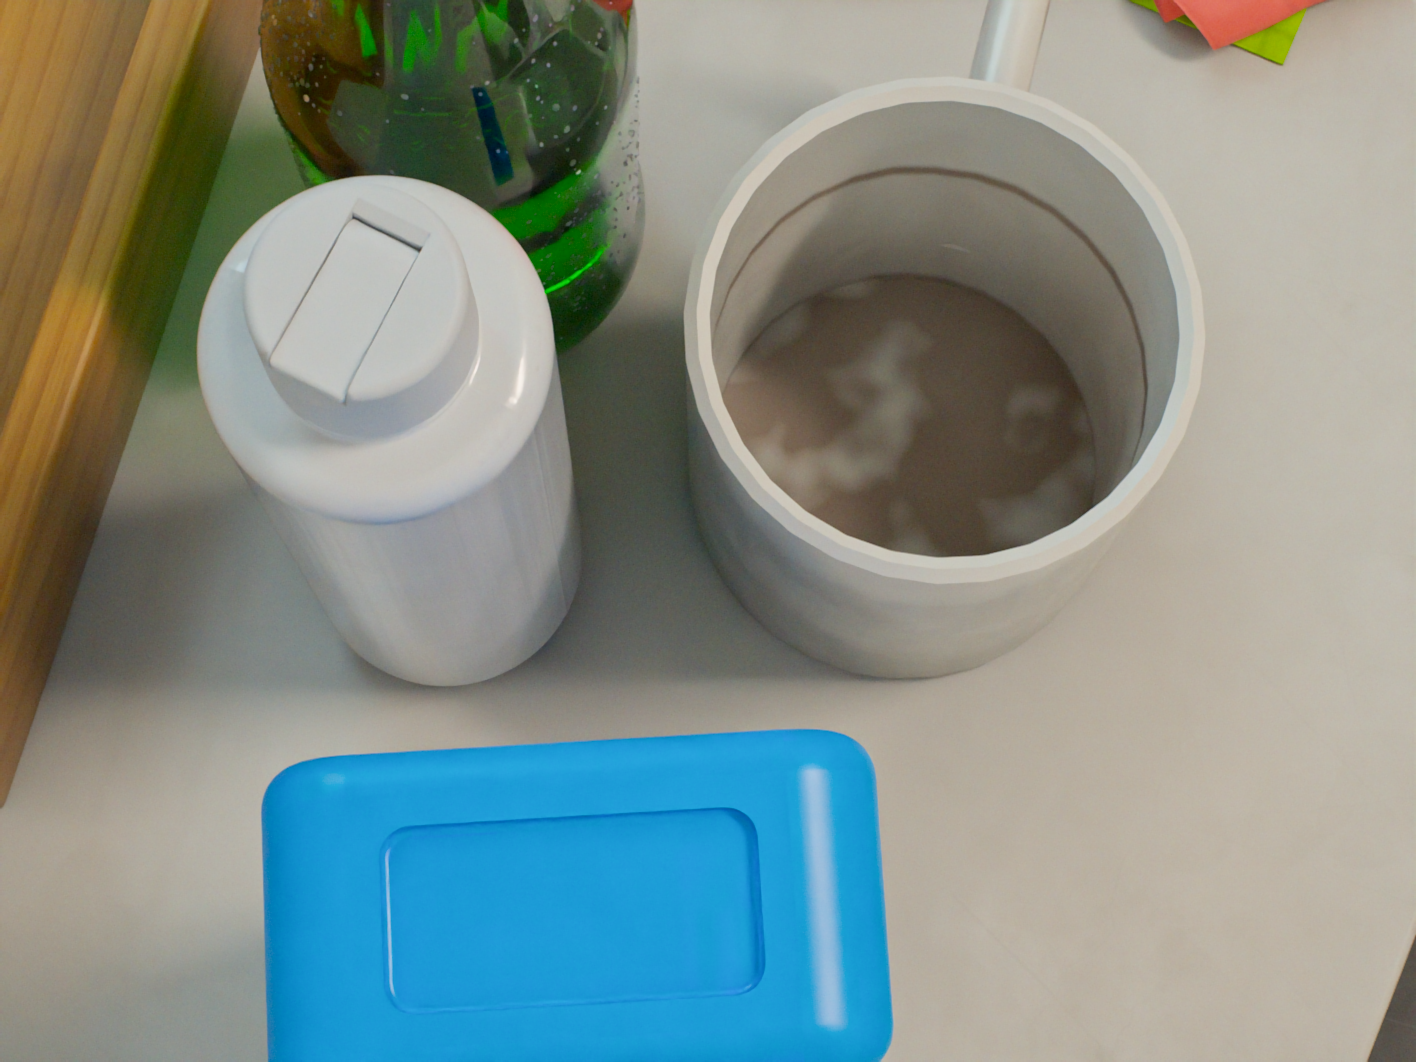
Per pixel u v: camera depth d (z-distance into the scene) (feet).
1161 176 1.877
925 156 1.637
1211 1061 1.758
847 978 1.203
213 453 1.833
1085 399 1.817
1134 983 1.767
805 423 1.827
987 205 1.695
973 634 1.665
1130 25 1.899
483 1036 1.192
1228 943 1.773
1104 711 1.803
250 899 1.774
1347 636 1.814
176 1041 1.756
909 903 1.777
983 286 1.827
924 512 1.815
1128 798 1.791
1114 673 1.808
